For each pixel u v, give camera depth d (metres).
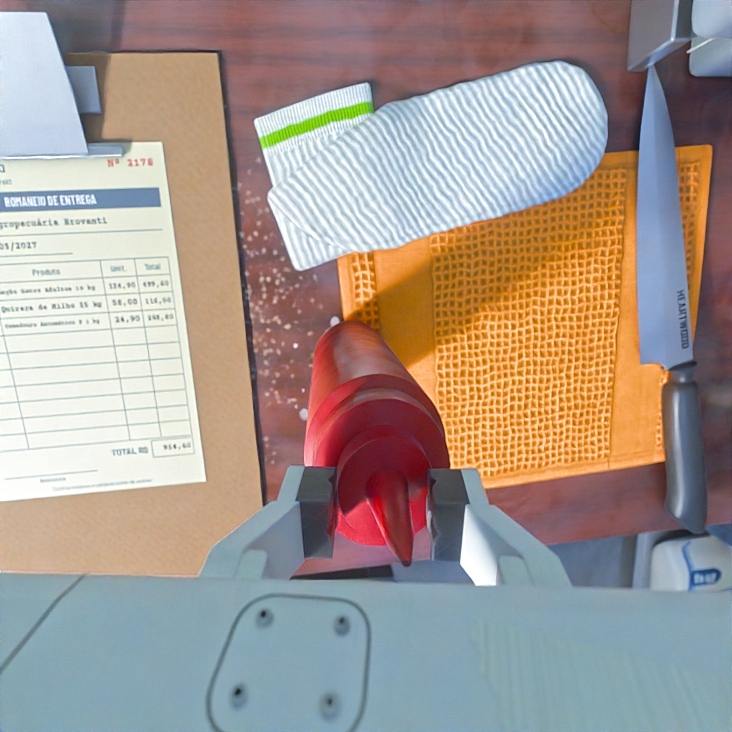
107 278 0.270
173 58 0.249
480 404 0.318
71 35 0.244
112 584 0.075
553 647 0.063
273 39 0.255
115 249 0.267
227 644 0.064
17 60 0.227
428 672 0.060
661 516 0.361
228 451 0.303
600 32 0.275
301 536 0.110
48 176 0.254
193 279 0.276
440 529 0.109
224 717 0.055
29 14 0.218
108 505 0.302
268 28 0.254
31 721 0.055
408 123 0.264
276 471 0.314
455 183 0.277
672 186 0.292
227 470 0.306
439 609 0.069
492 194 0.282
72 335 0.275
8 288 0.265
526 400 0.321
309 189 0.256
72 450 0.290
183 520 0.310
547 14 0.269
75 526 0.302
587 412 0.329
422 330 0.301
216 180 0.265
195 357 0.287
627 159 0.291
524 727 0.054
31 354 0.274
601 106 0.281
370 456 0.124
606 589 0.073
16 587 0.074
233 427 0.300
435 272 0.293
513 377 0.316
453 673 0.060
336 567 0.336
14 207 0.256
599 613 0.068
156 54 0.248
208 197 0.267
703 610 0.068
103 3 0.242
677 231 0.298
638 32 0.268
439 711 0.056
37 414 0.283
